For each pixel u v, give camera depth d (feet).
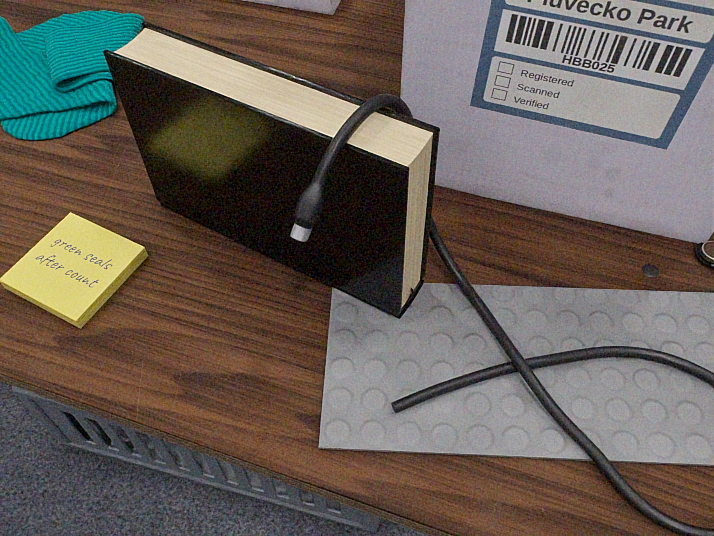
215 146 1.461
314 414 1.451
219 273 1.683
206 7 2.397
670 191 1.623
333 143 1.212
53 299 1.597
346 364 1.513
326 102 1.331
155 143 1.589
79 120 2.015
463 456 1.391
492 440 1.401
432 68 1.559
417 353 1.528
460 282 1.609
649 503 1.307
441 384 1.452
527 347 1.534
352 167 1.264
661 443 1.393
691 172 1.562
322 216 1.433
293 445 1.409
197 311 1.615
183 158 1.569
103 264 1.658
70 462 3.965
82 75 2.073
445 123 1.674
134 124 1.578
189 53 1.443
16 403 4.199
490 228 1.762
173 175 1.652
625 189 1.660
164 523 3.748
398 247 1.367
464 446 1.394
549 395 1.420
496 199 1.823
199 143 1.487
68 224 1.738
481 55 1.492
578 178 1.679
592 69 1.435
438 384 1.454
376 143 1.257
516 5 1.376
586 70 1.441
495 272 1.675
